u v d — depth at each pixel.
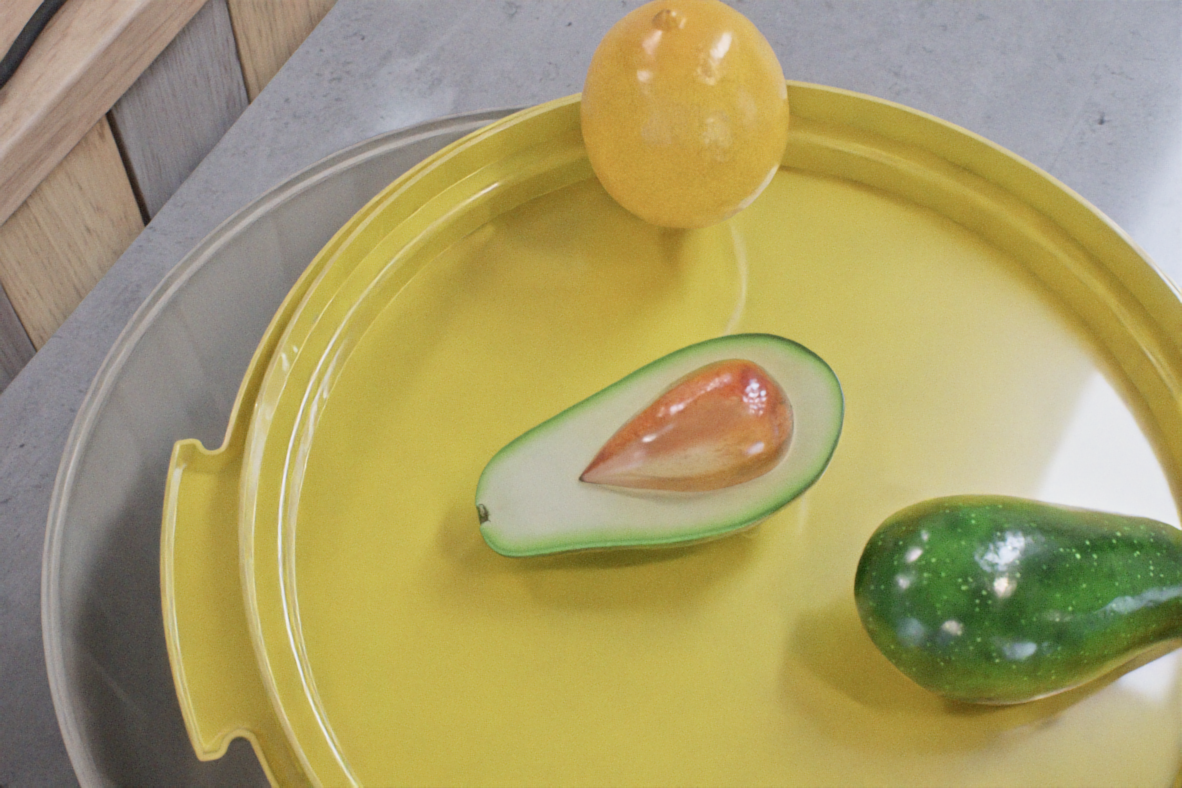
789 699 0.463
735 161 0.474
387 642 0.465
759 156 0.479
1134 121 0.735
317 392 0.490
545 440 0.471
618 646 0.468
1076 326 0.528
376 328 0.514
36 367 0.647
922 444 0.504
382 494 0.487
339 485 0.488
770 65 0.475
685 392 0.454
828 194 0.548
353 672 0.460
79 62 0.697
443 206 0.520
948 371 0.517
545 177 0.535
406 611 0.470
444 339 0.513
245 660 0.446
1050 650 0.433
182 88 0.846
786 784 0.452
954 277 0.535
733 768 0.453
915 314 0.527
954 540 0.435
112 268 0.671
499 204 0.533
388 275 0.509
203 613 0.451
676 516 0.457
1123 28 0.761
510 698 0.459
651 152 0.470
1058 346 0.524
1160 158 0.726
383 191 0.515
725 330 0.520
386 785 0.446
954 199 0.538
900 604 0.434
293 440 0.479
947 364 0.519
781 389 0.460
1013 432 0.508
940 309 0.528
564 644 0.467
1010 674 0.434
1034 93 0.740
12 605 0.600
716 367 0.459
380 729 0.453
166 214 0.685
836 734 0.459
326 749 0.435
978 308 0.529
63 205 0.802
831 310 0.526
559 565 0.479
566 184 0.544
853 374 0.515
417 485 0.489
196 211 0.687
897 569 0.436
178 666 0.440
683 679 0.464
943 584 0.430
